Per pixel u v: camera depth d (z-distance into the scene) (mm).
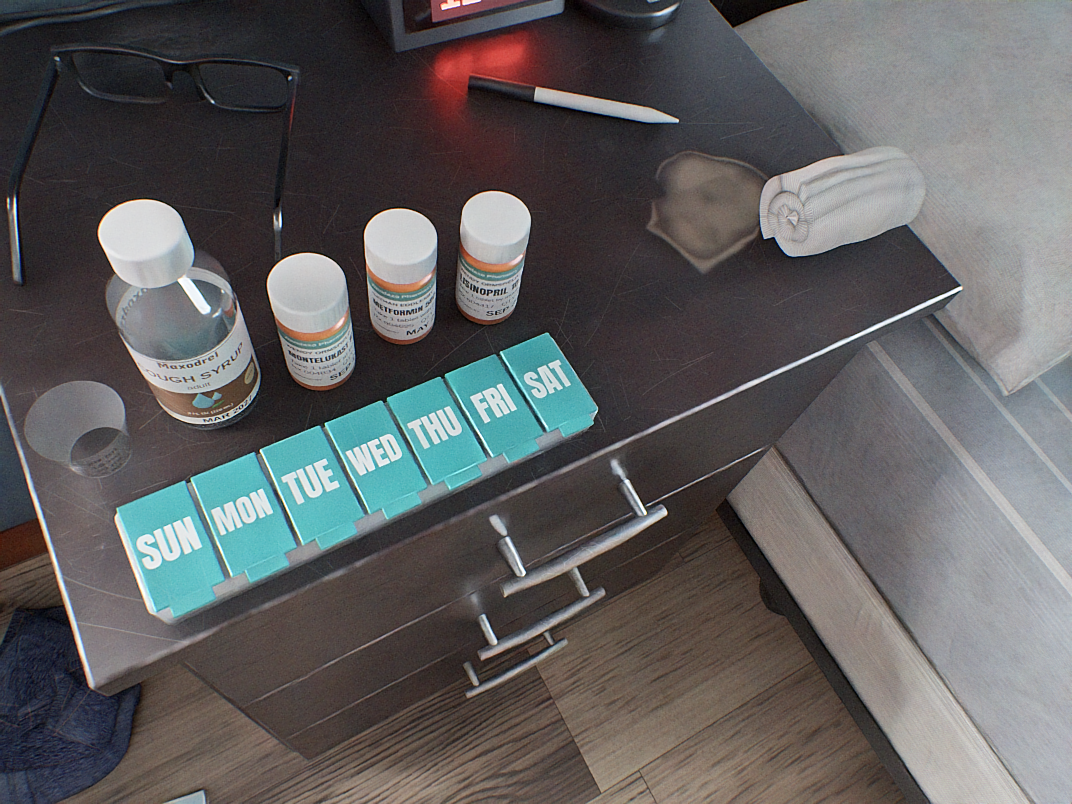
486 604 690
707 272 503
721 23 621
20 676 954
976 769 790
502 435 398
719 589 1188
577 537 648
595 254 497
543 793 1028
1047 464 650
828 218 473
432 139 524
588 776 1045
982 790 794
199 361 354
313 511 367
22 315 425
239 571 350
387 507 373
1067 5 712
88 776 955
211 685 553
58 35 521
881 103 662
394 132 522
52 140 481
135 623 362
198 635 363
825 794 1075
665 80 582
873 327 500
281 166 451
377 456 384
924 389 679
